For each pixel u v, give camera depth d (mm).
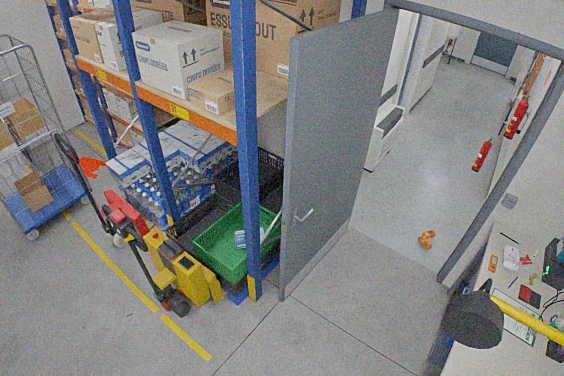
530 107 3042
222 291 2514
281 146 3035
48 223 3002
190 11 2099
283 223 1860
